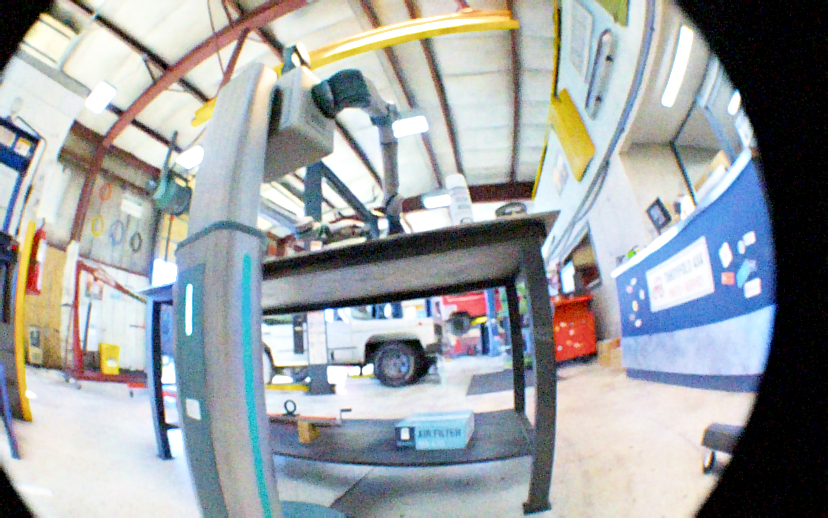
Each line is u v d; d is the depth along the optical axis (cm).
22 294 87.3
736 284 46.7
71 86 107.5
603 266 362.7
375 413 276.8
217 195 55.4
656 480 37.1
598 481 59.4
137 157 541.0
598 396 166.8
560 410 167.1
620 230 288.3
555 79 374.3
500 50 404.4
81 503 36.2
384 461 85.8
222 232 50.3
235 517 37.6
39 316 285.1
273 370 583.6
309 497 94.2
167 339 287.6
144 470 88.2
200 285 49.6
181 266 55.2
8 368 63.2
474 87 506.3
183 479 92.2
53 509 20.1
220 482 40.3
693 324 89.2
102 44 236.7
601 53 173.2
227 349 45.8
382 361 508.7
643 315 159.4
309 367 454.5
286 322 715.1
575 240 480.6
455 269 124.2
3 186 66.1
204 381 45.1
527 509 61.5
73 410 135.3
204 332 47.1
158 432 114.0
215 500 40.3
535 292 76.6
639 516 27.3
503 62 433.2
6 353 64.7
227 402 43.4
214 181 57.4
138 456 102.3
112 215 491.8
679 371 99.2
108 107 369.5
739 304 43.2
